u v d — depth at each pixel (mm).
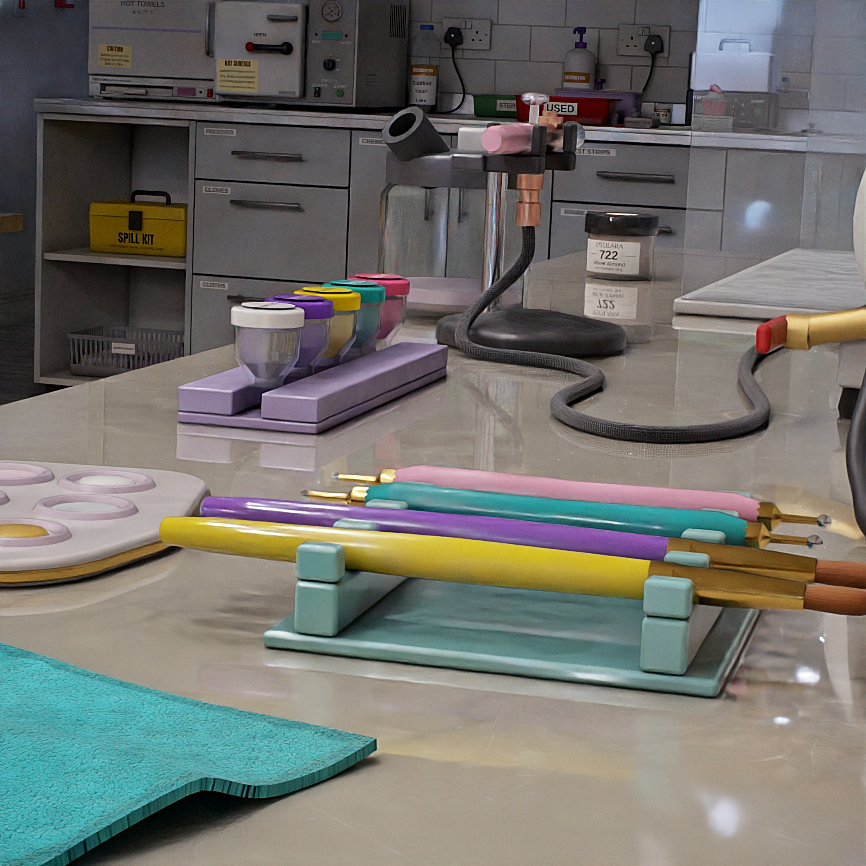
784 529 633
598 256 1391
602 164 5659
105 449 715
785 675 477
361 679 460
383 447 741
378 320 874
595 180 5670
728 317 1197
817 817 385
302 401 759
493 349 971
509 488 554
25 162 8373
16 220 3383
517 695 453
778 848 369
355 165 5865
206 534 493
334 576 474
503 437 772
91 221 6275
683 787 398
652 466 727
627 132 5605
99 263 6542
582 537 498
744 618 509
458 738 422
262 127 5932
